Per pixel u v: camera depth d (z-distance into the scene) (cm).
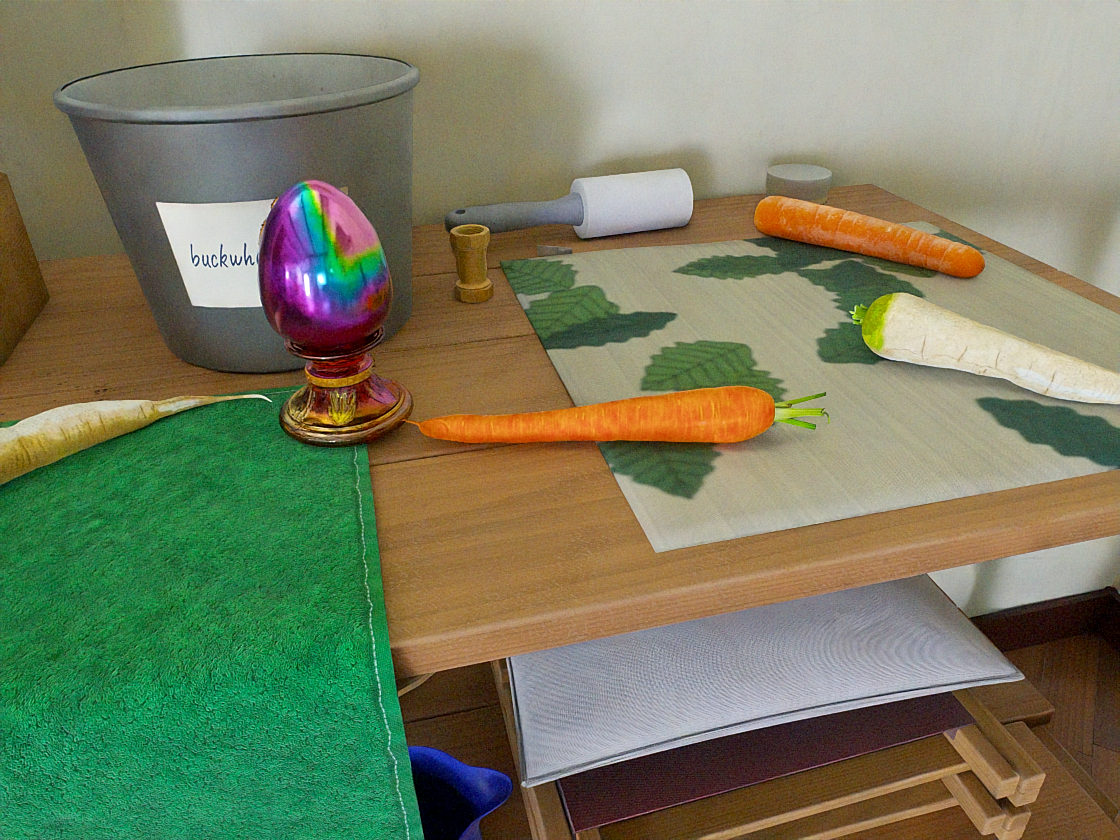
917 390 49.7
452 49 74.6
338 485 41.9
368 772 34.2
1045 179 96.9
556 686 58.7
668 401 44.1
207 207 46.4
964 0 83.9
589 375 52.1
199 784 32.3
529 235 76.3
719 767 61.0
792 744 62.5
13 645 32.7
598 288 63.6
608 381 51.4
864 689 59.6
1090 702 130.8
